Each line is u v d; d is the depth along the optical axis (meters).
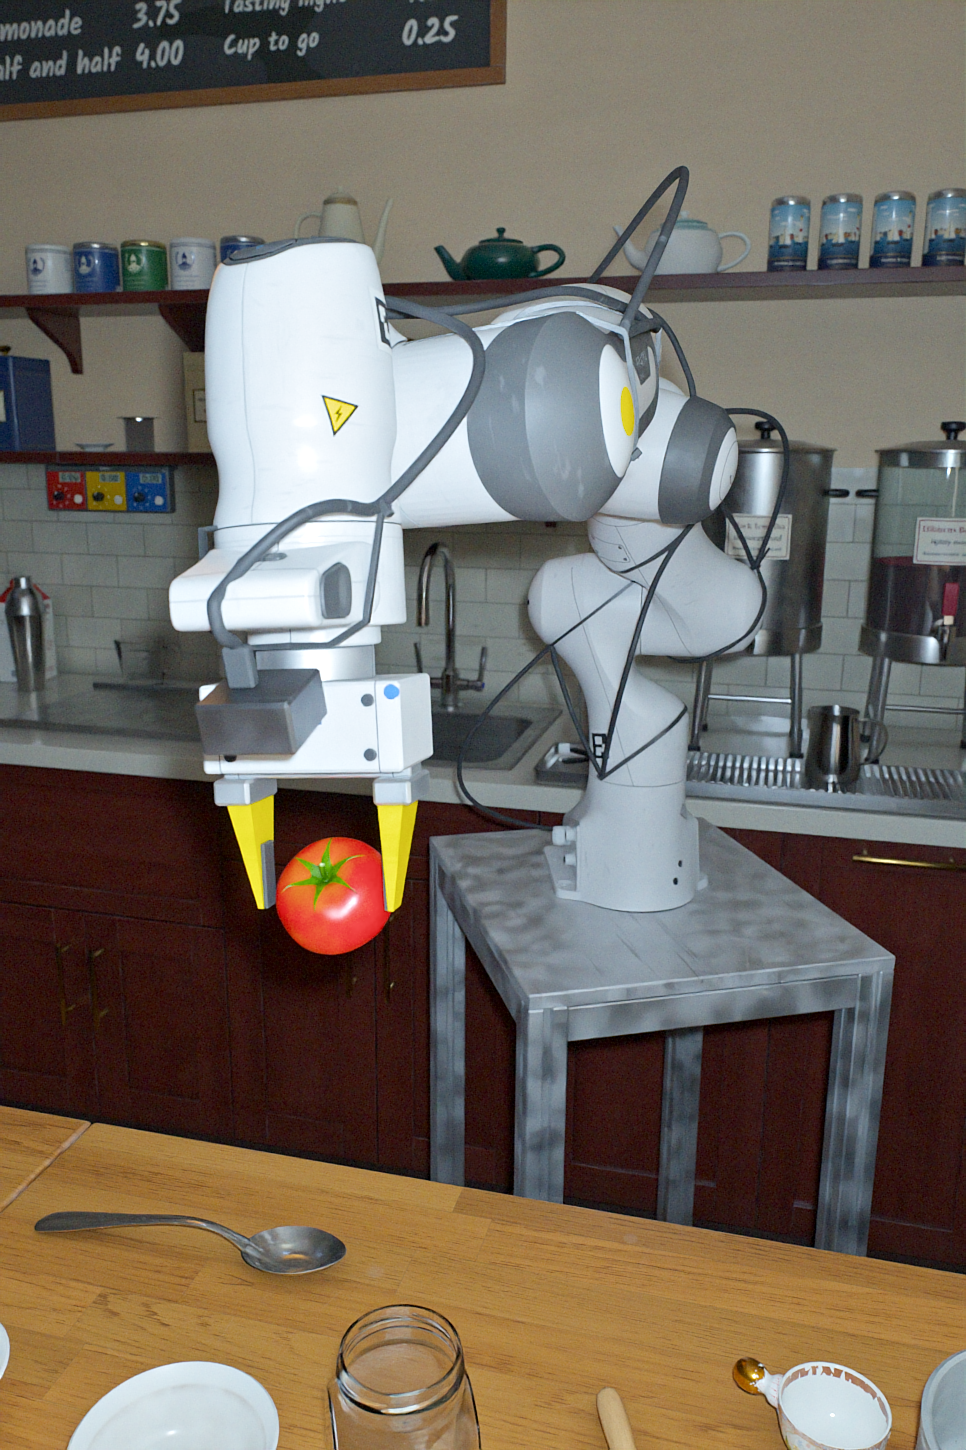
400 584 0.539
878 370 2.218
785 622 2.016
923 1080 1.894
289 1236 0.796
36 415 2.576
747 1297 0.752
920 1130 1.914
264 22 2.364
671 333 0.981
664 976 1.127
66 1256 0.786
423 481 0.573
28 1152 0.901
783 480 1.186
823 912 1.284
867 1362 0.700
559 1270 0.776
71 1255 0.787
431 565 2.244
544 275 2.222
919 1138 1.918
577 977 1.124
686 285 2.076
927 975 1.854
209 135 2.455
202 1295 0.751
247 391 0.502
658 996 1.125
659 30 2.186
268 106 2.409
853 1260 0.787
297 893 0.555
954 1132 1.900
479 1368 0.693
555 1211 0.836
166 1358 0.699
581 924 1.248
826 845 1.842
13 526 2.780
